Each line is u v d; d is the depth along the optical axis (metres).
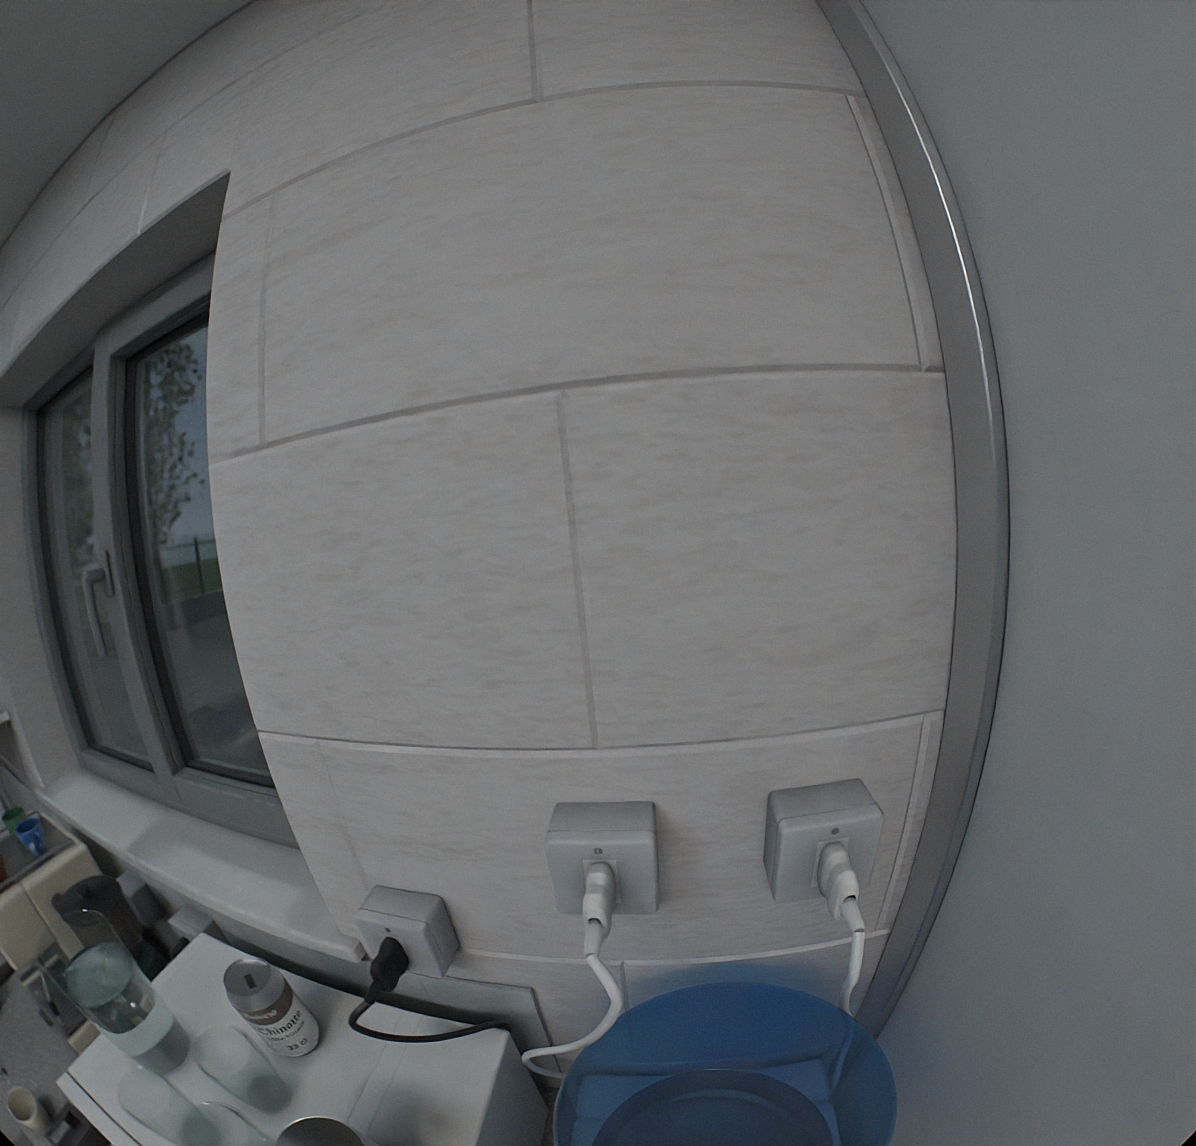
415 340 0.303
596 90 0.262
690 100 0.255
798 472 0.290
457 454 0.311
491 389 0.303
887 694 0.303
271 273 0.306
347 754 0.357
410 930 0.322
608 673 0.321
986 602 0.248
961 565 0.276
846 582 0.296
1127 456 0.131
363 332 0.306
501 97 0.268
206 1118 0.130
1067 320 0.150
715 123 0.257
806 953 0.342
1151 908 0.079
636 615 0.314
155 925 0.489
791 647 0.306
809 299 0.272
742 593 0.304
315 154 0.287
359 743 0.357
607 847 0.286
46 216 0.331
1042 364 0.179
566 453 0.306
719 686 0.314
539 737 0.333
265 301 0.314
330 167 0.289
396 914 0.338
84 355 0.483
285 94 0.278
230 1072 0.200
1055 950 0.133
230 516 0.339
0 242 0.341
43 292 0.346
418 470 0.316
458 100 0.271
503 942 0.372
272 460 0.328
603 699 0.324
